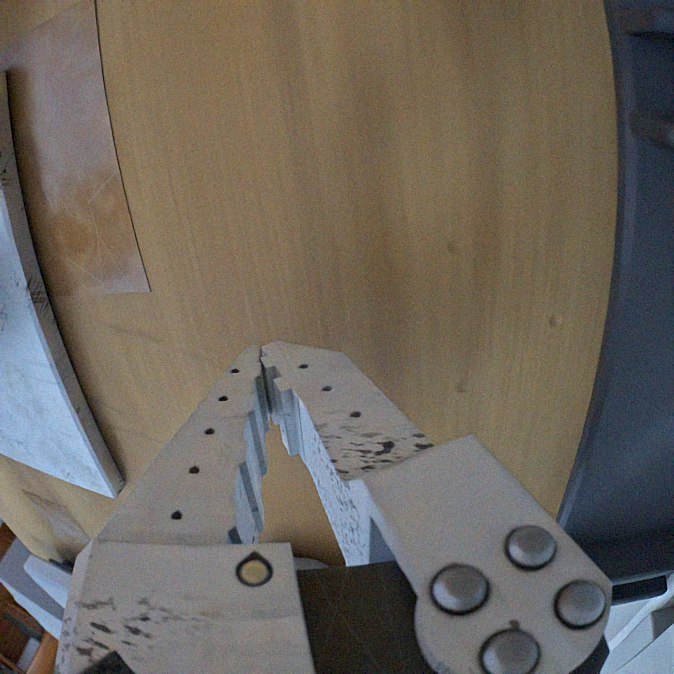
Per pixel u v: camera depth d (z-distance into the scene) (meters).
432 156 0.093
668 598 0.064
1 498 0.270
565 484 0.135
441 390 0.125
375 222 0.104
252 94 0.093
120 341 0.141
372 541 0.059
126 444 0.171
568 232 0.094
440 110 0.087
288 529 0.177
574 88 0.077
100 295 0.132
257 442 0.089
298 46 0.085
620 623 0.081
